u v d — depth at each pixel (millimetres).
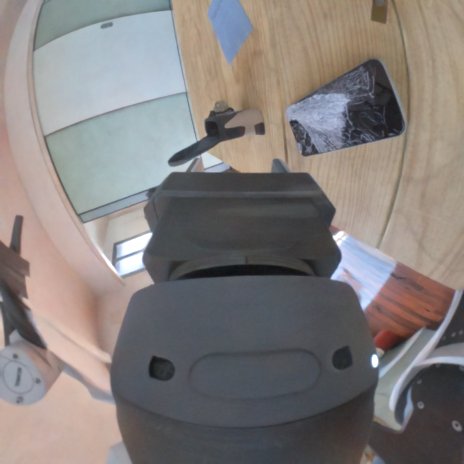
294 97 215
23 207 1030
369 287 928
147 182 1975
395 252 138
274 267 51
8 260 57
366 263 941
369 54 117
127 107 1689
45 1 684
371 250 893
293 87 210
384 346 561
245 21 235
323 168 210
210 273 52
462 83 51
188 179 104
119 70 1526
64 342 438
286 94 225
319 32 149
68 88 1296
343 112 152
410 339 387
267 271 52
